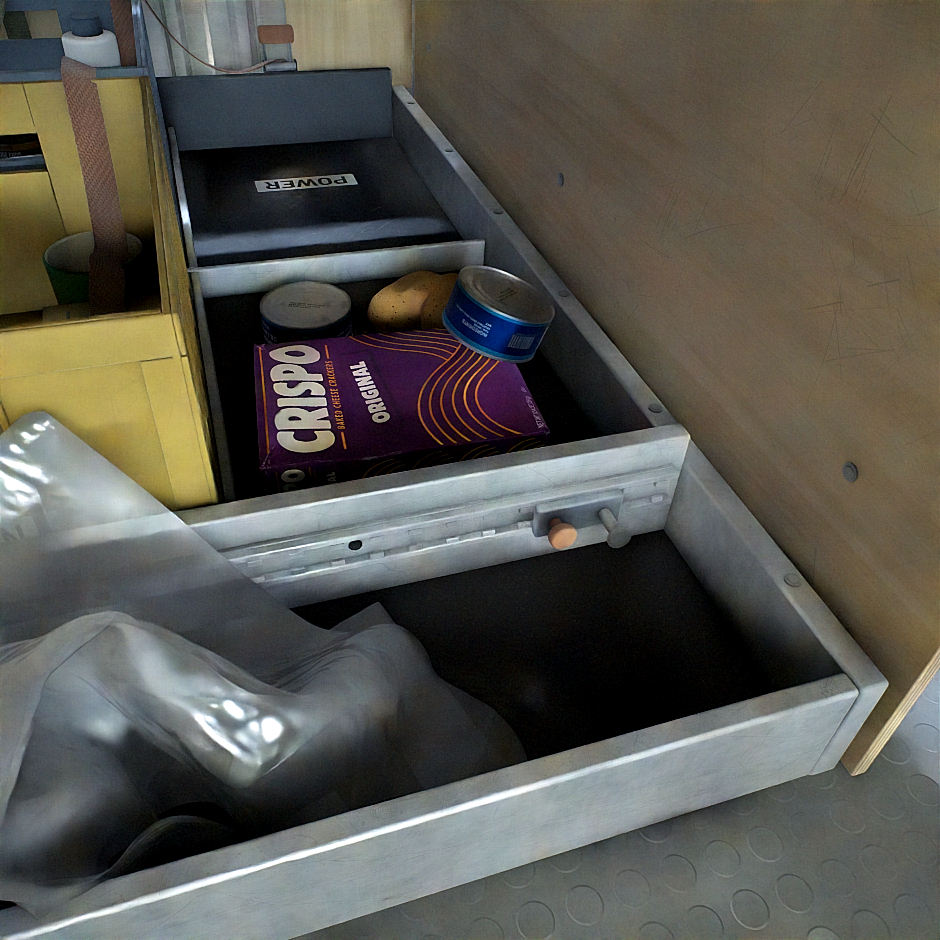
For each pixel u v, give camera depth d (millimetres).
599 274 754
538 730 499
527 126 853
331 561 526
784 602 503
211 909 376
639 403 640
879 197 433
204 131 1144
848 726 476
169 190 744
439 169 1033
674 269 633
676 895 476
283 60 1131
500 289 680
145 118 624
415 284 805
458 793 395
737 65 522
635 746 418
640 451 566
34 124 692
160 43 1161
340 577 553
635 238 681
